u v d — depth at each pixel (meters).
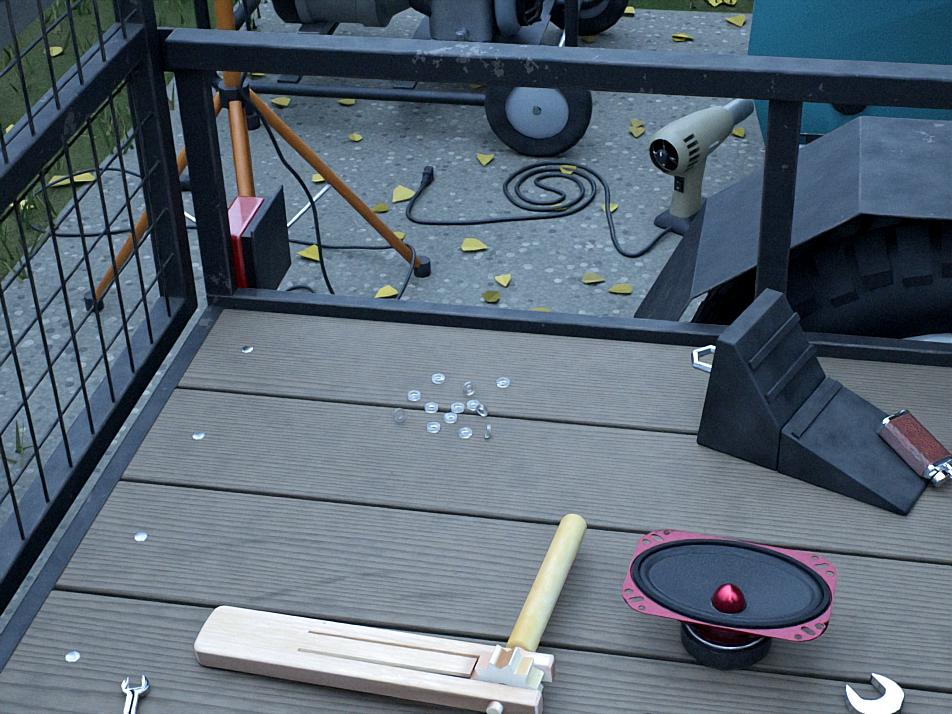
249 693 1.241
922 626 1.278
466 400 1.554
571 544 1.318
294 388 1.580
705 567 1.267
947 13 2.755
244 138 2.323
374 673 1.213
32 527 1.384
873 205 1.546
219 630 1.272
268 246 1.732
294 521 1.411
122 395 1.547
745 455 1.456
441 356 1.619
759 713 1.207
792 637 1.186
